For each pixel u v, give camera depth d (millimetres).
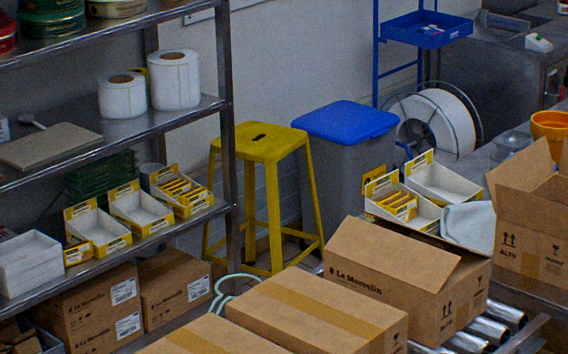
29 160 2840
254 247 4136
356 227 2232
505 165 2398
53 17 2756
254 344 1900
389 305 2146
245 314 1999
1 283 2878
